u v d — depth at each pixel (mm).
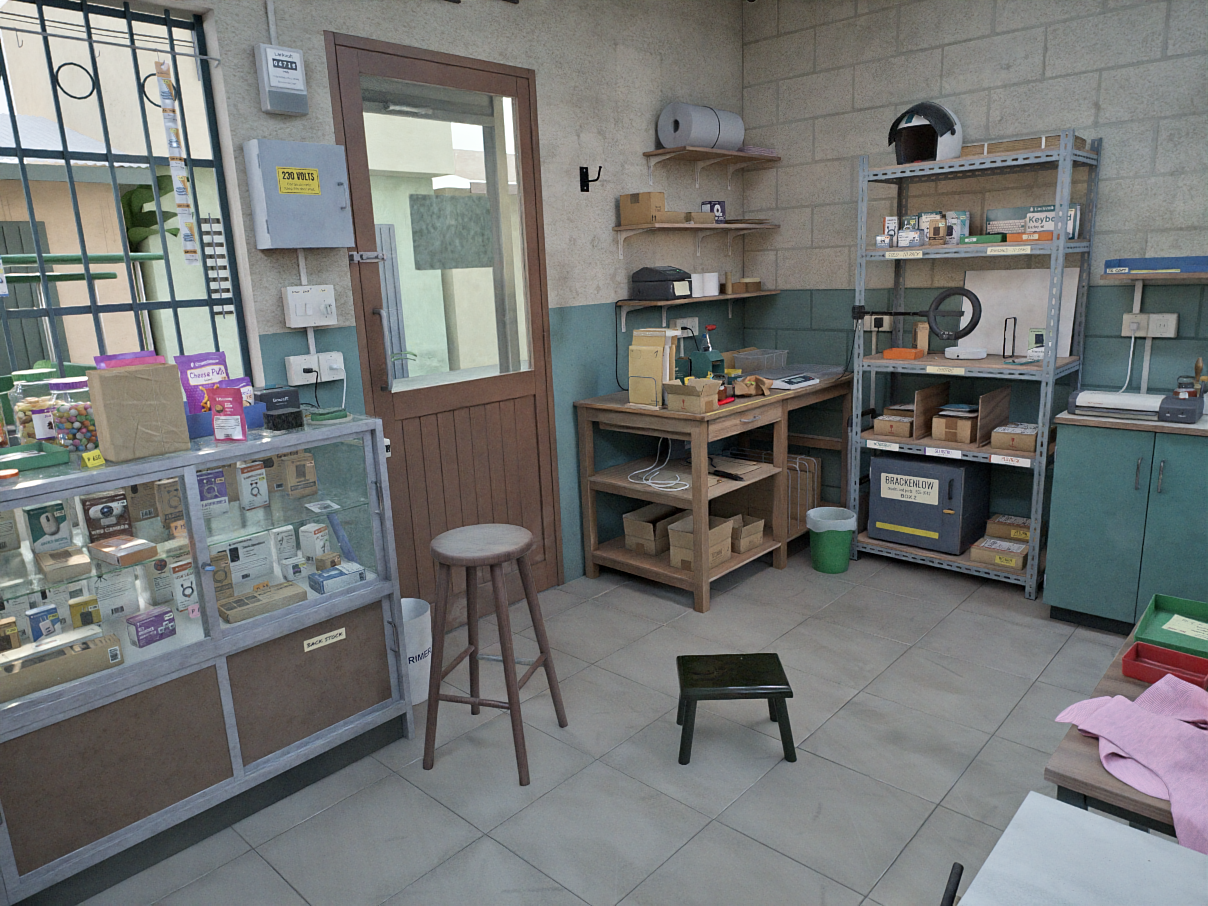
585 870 1894
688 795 2145
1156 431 2665
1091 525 2865
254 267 2446
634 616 3247
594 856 1938
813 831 1990
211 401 1999
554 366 3402
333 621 2244
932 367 3328
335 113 2572
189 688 1958
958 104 3459
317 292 2557
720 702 2589
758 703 2574
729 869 1878
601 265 3533
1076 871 820
